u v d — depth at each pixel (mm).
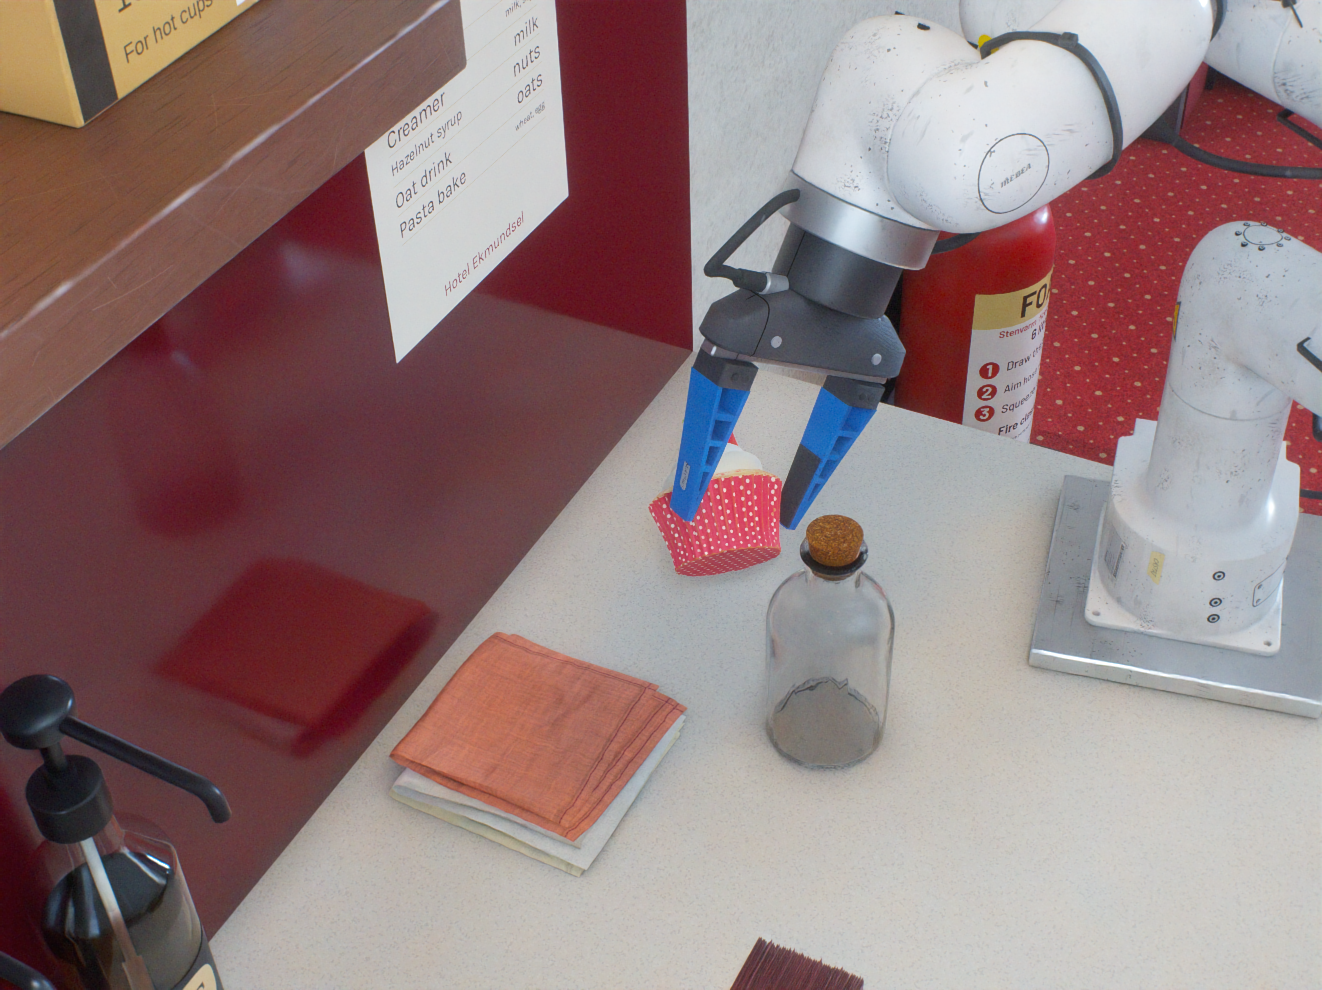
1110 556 1200
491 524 1229
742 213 1516
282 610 1016
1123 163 3447
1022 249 1786
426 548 1153
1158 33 773
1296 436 2795
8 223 483
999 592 1253
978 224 781
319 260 952
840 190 810
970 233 843
